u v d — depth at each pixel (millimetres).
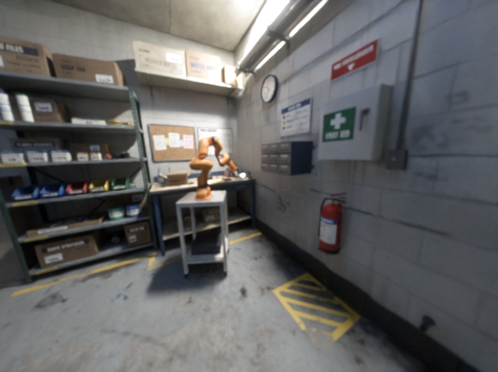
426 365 874
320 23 1197
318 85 1271
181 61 1953
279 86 1688
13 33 1566
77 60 1510
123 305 1304
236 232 2448
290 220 1773
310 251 1554
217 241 1651
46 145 1600
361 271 1133
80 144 1718
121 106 2034
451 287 760
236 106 2707
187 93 2362
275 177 1934
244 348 985
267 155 1591
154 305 1294
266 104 1928
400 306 950
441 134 734
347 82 1073
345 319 1132
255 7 1799
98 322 1175
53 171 1843
